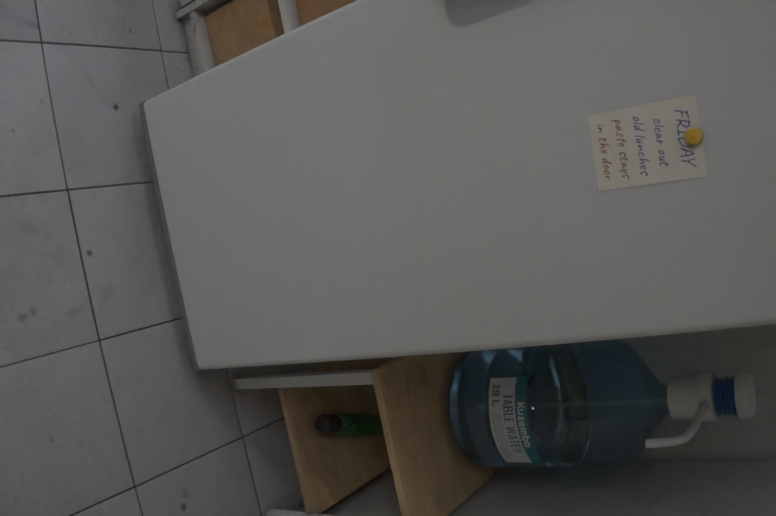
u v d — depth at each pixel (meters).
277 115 1.205
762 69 0.761
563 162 0.922
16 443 1.169
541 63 0.919
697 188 0.826
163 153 1.400
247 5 1.508
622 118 0.867
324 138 1.152
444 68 1.004
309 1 1.416
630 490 1.410
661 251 0.863
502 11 0.939
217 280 1.358
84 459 1.268
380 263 1.123
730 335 1.403
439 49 1.004
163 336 1.455
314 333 1.228
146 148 1.488
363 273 1.146
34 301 1.238
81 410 1.280
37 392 1.216
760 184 0.782
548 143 0.930
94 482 1.276
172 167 1.389
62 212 1.309
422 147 1.046
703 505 1.261
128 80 1.472
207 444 1.501
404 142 1.063
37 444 1.199
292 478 1.685
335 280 1.183
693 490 1.335
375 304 1.141
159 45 1.552
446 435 1.486
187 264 1.404
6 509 1.133
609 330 0.918
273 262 1.261
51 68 1.327
